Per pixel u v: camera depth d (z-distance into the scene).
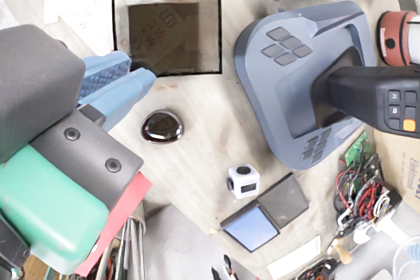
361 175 0.302
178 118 0.213
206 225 0.310
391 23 0.198
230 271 0.749
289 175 0.295
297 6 0.198
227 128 0.247
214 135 0.247
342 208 0.393
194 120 0.234
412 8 0.727
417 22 0.156
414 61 0.196
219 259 0.881
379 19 0.217
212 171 0.269
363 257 0.524
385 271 0.413
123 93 0.083
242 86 0.229
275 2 0.192
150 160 0.243
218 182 0.278
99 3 0.158
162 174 0.255
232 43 0.205
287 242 0.389
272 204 0.319
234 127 0.249
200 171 0.265
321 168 0.316
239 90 0.230
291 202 0.329
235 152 0.264
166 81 0.209
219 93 0.227
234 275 0.720
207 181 0.274
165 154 0.244
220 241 0.335
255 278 0.714
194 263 0.935
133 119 0.218
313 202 0.351
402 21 0.178
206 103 0.229
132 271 1.098
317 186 0.333
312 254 0.449
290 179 0.304
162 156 0.244
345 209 0.358
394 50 0.211
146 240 1.268
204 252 0.959
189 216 0.294
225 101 0.232
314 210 0.363
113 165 0.050
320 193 0.345
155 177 0.254
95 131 0.053
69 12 0.153
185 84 0.215
